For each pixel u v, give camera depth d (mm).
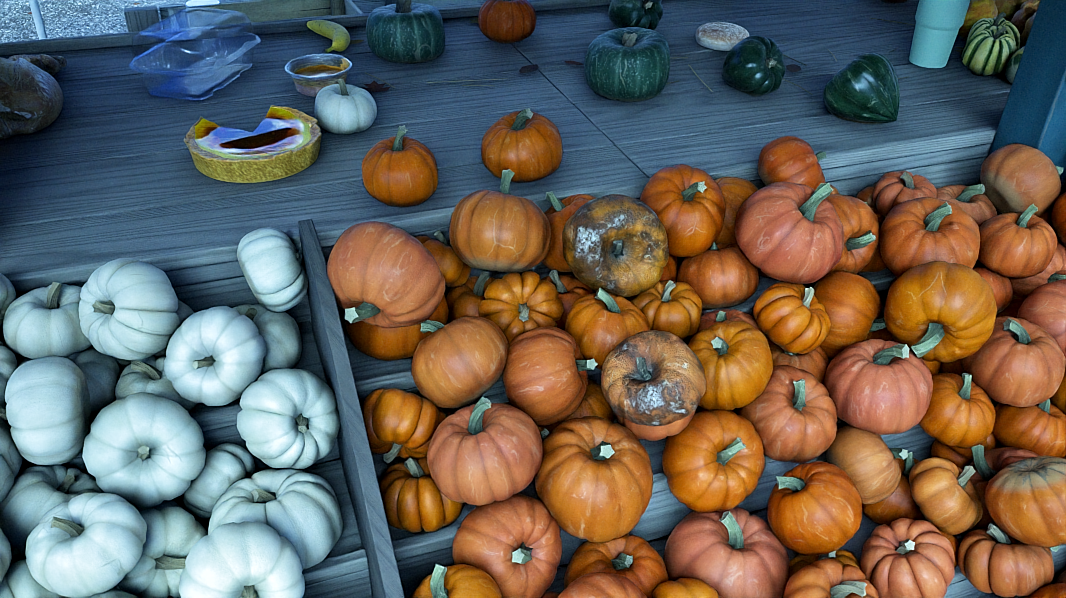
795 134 1516
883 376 1096
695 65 1783
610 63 1565
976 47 1744
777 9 2113
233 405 1079
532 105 1592
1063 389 1211
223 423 1043
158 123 1488
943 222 1214
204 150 1319
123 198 1272
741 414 1119
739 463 1030
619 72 1565
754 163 1365
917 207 1229
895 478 1092
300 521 928
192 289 1141
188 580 832
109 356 1061
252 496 966
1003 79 1761
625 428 1031
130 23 2495
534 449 966
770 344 1210
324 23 1844
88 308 986
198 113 1526
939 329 1123
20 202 1255
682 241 1178
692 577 1020
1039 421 1156
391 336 1100
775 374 1109
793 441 1077
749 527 1049
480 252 1104
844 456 1097
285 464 980
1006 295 1282
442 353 1005
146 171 1343
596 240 1102
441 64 1753
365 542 984
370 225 1009
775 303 1135
